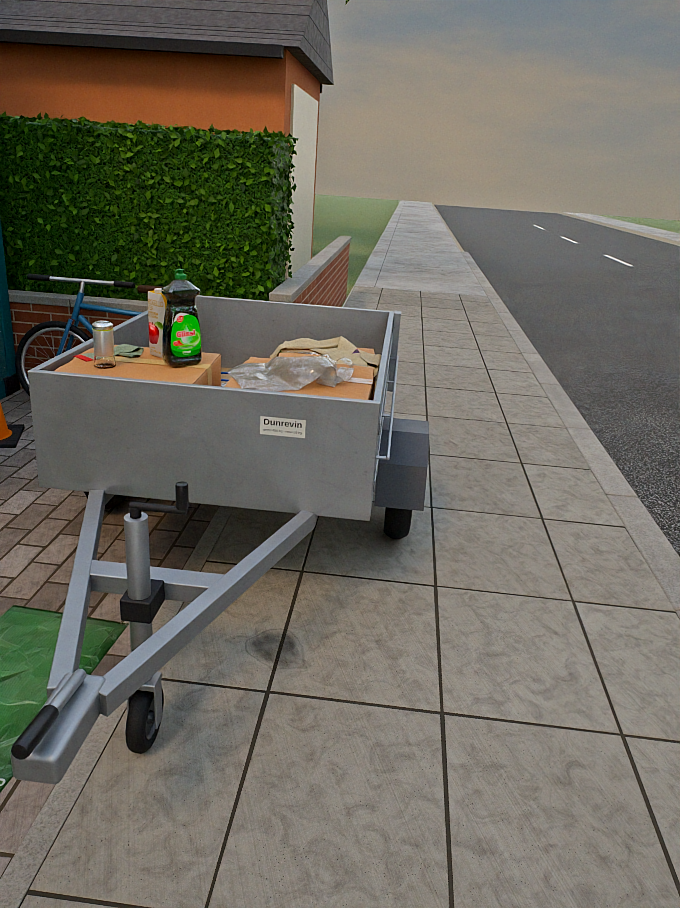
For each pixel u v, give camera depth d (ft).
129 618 4.930
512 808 5.116
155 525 8.714
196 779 5.175
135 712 5.136
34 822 4.752
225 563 7.994
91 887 4.361
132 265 12.758
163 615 6.993
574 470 11.272
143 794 5.023
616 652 6.916
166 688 6.046
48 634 6.602
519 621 7.297
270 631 6.873
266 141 11.788
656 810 5.183
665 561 8.675
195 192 12.187
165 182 12.177
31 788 5.010
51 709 3.688
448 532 9.028
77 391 6.147
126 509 9.052
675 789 5.377
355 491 6.227
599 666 6.698
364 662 6.530
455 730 5.802
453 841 4.830
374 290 27.115
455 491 10.219
